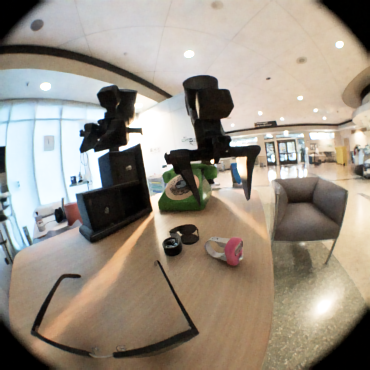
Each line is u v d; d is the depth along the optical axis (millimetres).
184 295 111
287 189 1119
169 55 1818
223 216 313
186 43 1504
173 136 2964
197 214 357
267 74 2272
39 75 657
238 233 223
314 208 759
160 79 2667
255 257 148
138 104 2922
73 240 243
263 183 4062
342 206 437
